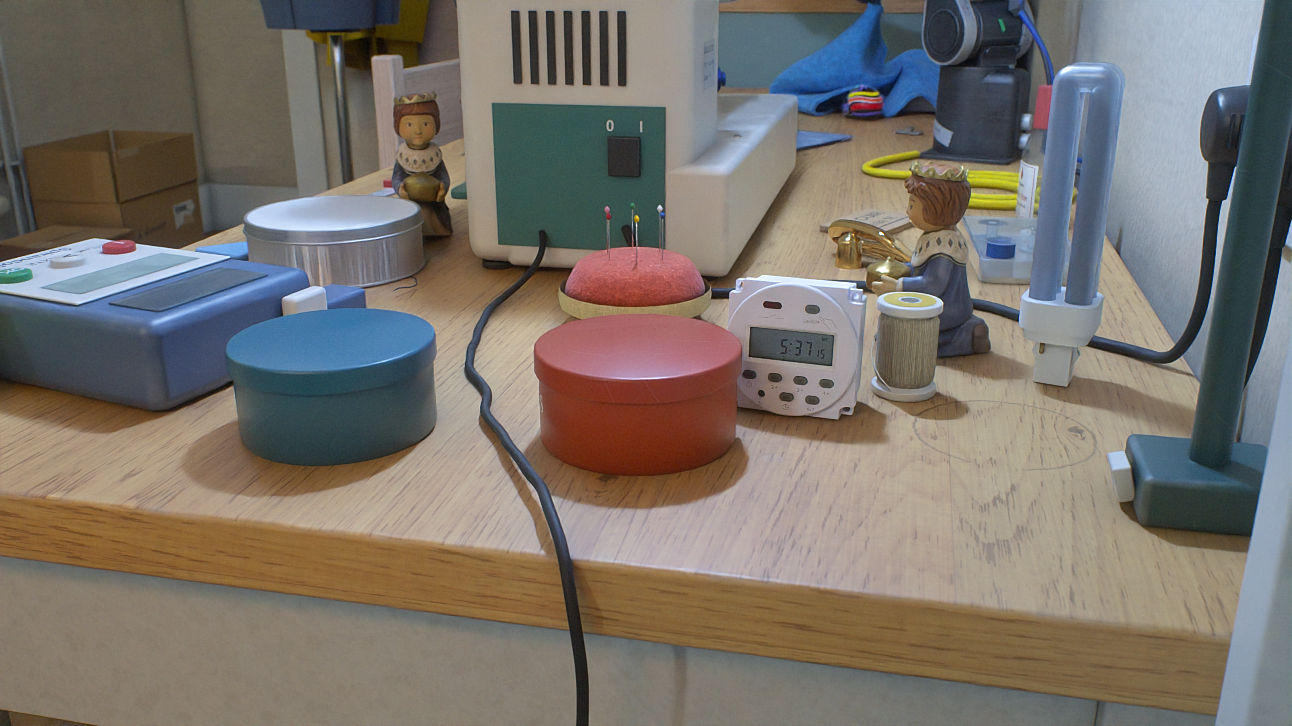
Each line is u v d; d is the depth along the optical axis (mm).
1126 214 885
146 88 3874
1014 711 417
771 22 1787
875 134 1324
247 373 459
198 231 3635
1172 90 757
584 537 408
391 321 510
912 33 1743
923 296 533
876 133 1331
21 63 3327
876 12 1493
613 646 449
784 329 505
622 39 679
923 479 452
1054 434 493
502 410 523
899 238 837
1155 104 808
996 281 725
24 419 516
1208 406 409
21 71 3329
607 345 476
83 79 3579
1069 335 528
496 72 705
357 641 478
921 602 368
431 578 409
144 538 435
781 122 936
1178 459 420
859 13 1752
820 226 856
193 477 457
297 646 487
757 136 817
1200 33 693
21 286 553
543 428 478
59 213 3318
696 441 458
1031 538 406
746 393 516
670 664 445
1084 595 369
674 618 391
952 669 372
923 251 578
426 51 2908
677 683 447
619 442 451
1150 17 849
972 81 1127
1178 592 371
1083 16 1205
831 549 399
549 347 476
